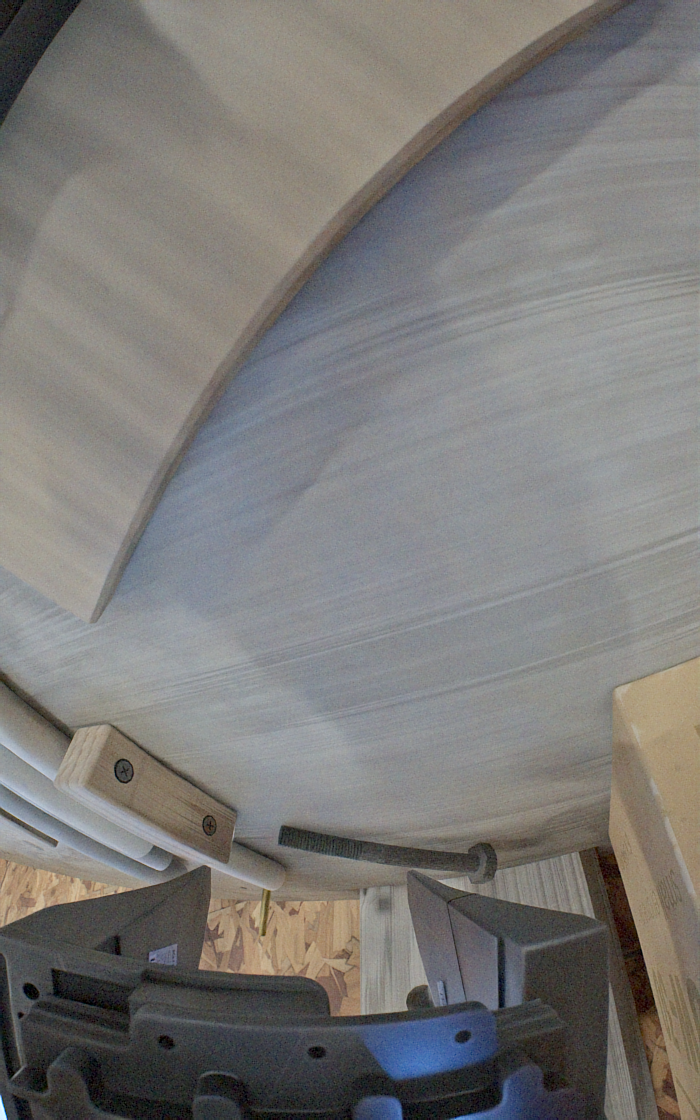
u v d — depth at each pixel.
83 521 0.072
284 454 0.081
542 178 0.054
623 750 0.139
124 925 0.052
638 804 0.132
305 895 0.327
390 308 0.067
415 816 0.193
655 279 0.064
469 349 0.072
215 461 0.081
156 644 0.111
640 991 0.208
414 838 0.216
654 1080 0.144
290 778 0.162
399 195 0.055
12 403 0.056
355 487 0.087
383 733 0.142
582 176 0.053
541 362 0.074
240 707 0.130
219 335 0.056
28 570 0.078
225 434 0.078
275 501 0.087
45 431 0.060
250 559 0.096
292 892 0.319
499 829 0.216
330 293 0.064
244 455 0.081
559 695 0.136
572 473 0.088
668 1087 0.135
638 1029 0.163
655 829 0.111
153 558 0.093
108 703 0.129
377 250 0.061
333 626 0.110
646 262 0.062
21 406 0.057
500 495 0.090
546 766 0.169
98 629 0.106
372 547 0.096
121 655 0.113
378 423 0.079
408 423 0.080
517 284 0.065
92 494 0.069
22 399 0.056
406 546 0.096
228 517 0.089
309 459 0.082
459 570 0.101
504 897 0.268
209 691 0.124
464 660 0.121
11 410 0.057
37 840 0.178
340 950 0.304
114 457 0.065
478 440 0.083
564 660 0.125
